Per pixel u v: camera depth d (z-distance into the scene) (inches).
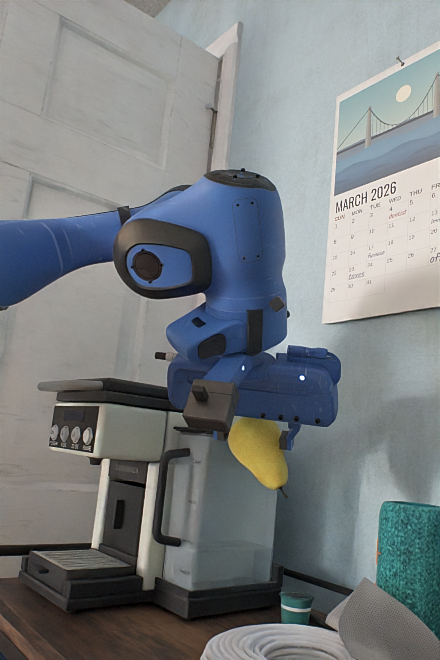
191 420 20.19
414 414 30.91
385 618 19.82
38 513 39.91
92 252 27.47
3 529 38.31
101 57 47.34
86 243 27.27
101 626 25.48
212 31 58.63
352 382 34.78
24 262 25.38
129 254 22.00
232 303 22.30
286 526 36.69
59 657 21.45
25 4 43.20
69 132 44.46
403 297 32.65
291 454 37.64
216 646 18.23
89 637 23.93
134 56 49.14
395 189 34.86
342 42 41.87
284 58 47.37
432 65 34.54
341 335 36.25
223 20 57.22
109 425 28.69
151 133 49.74
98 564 29.29
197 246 21.29
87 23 46.46
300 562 35.15
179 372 25.61
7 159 41.13
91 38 46.92
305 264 40.27
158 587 29.09
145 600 29.04
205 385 20.71
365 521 32.01
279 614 30.10
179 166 50.90
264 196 20.90
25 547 32.40
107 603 27.65
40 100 43.21
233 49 53.19
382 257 34.55
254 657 17.48
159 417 30.69
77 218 27.16
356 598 20.01
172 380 25.87
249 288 22.04
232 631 19.76
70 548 33.99
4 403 39.67
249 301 22.18
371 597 20.11
